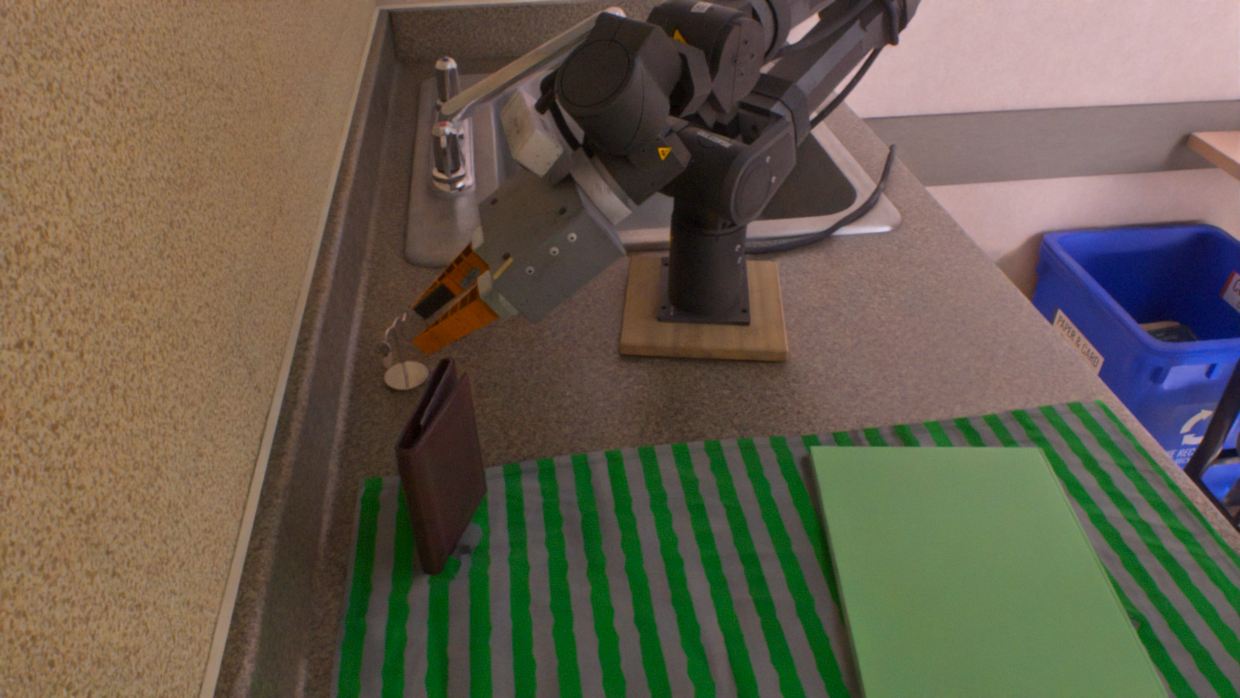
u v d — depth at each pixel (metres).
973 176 1.563
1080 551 0.542
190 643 0.388
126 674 0.326
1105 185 1.639
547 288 0.579
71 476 0.300
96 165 0.341
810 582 0.537
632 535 0.568
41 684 0.268
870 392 0.683
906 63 1.423
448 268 0.670
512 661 0.494
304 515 0.532
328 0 0.877
